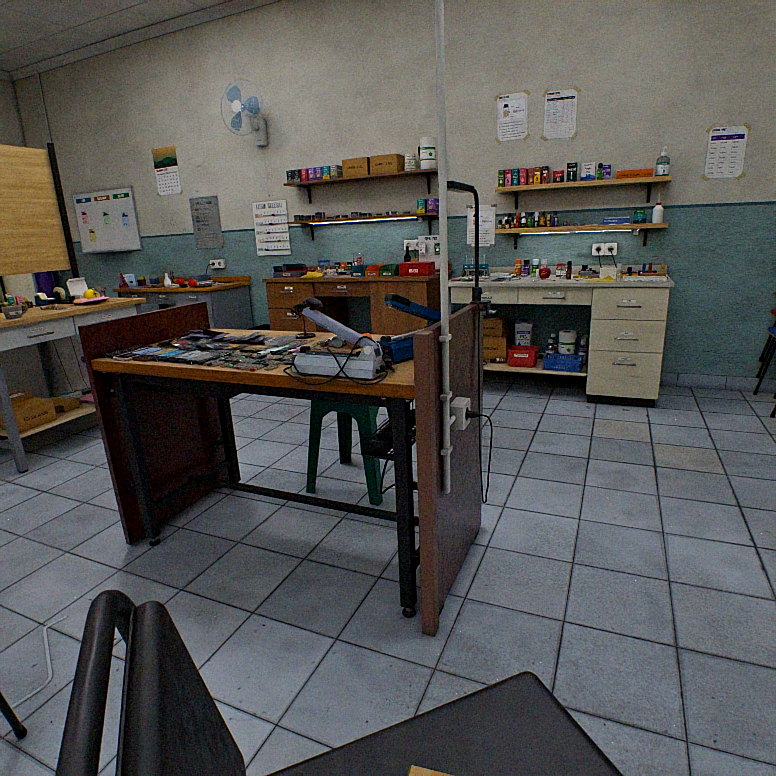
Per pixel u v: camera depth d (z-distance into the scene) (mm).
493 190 3693
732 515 1978
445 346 1339
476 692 720
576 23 3194
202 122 4511
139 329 1928
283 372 1461
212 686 1328
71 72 4954
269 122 4250
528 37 3324
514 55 3388
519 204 3649
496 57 3435
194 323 2183
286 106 4149
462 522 1715
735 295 3269
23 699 1295
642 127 3215
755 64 2893
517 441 2784
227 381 1520
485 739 648
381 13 3649
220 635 1505
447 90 3622
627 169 3316
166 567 1837
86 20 4169
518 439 2810
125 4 3943
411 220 4002
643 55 3102
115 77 4755
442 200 1234
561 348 3488
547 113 3409
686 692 1236
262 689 1314
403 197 3975
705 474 2312
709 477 2283
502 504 2157
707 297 3338
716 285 3297
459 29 3476
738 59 2918
